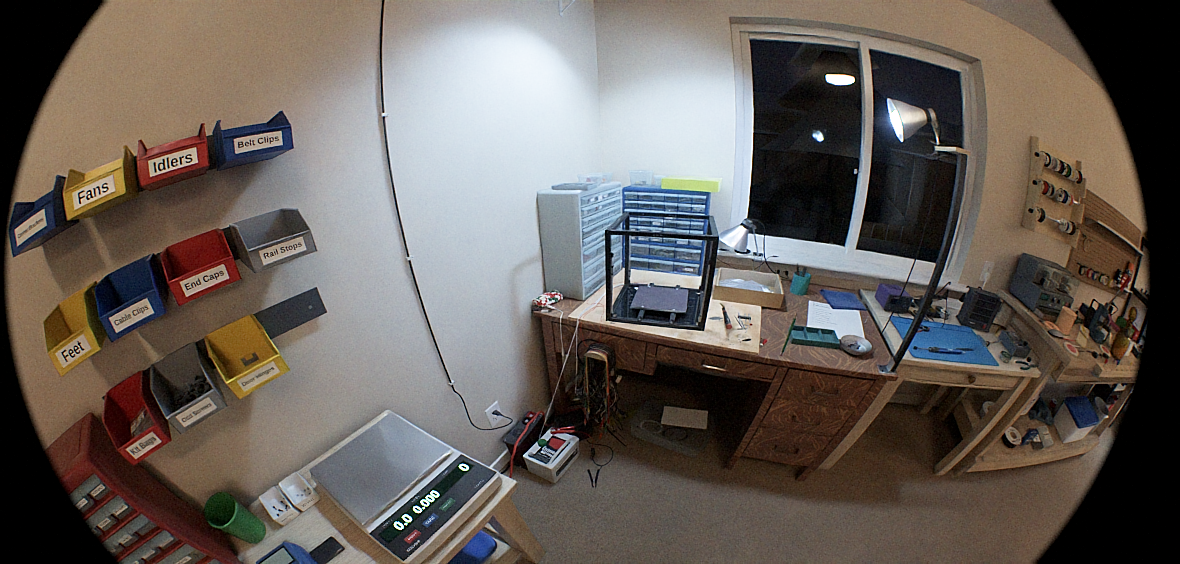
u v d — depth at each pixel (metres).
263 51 0.300
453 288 0.881
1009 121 0.474
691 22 1.037
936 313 0.862
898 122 0.550
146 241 0.227
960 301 0.887
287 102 0.390
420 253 0.762
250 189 0.385
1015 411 0.450
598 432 1.419
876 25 0.660
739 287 1.205
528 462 1.148
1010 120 0.467
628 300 1.197
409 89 0.608
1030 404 0.523
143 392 0.177
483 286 0.989
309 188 0.487
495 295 1.047
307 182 0.480
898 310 0.942
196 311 0.322
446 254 0.837
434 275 0.813
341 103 0.486
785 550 0.689
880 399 0.795
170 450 0.221
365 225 0.615
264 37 0.285
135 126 0.151
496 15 0.734
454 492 0.443
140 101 0.139
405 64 0.572
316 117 0.452
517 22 0.816
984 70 0.442
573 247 1.157
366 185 0.595
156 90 0.158
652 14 1.083
